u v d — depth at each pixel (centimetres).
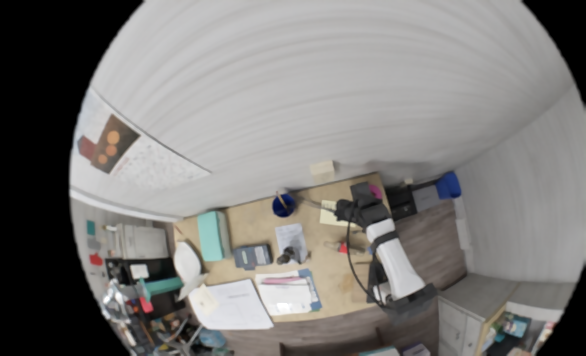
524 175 64.4
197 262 60.1
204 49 9.2
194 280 46.3
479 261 122.3
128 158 13.9
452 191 156.0
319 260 66.9
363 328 130.0
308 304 61.1
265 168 43.9
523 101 25.1
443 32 11.8
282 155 39.5
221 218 65.7
